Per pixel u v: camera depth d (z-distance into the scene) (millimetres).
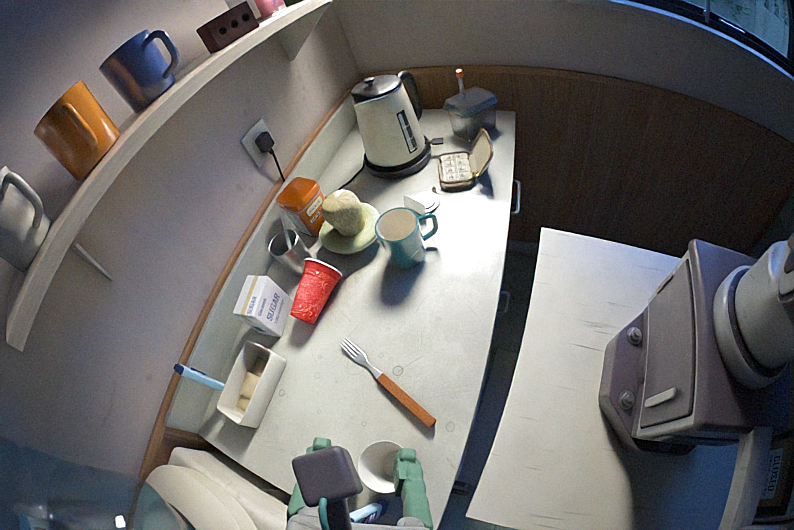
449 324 524
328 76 819
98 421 334
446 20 717
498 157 707
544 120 892
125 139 220
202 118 486
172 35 361
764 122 380
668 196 876
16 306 140
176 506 321
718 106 488
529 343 433
